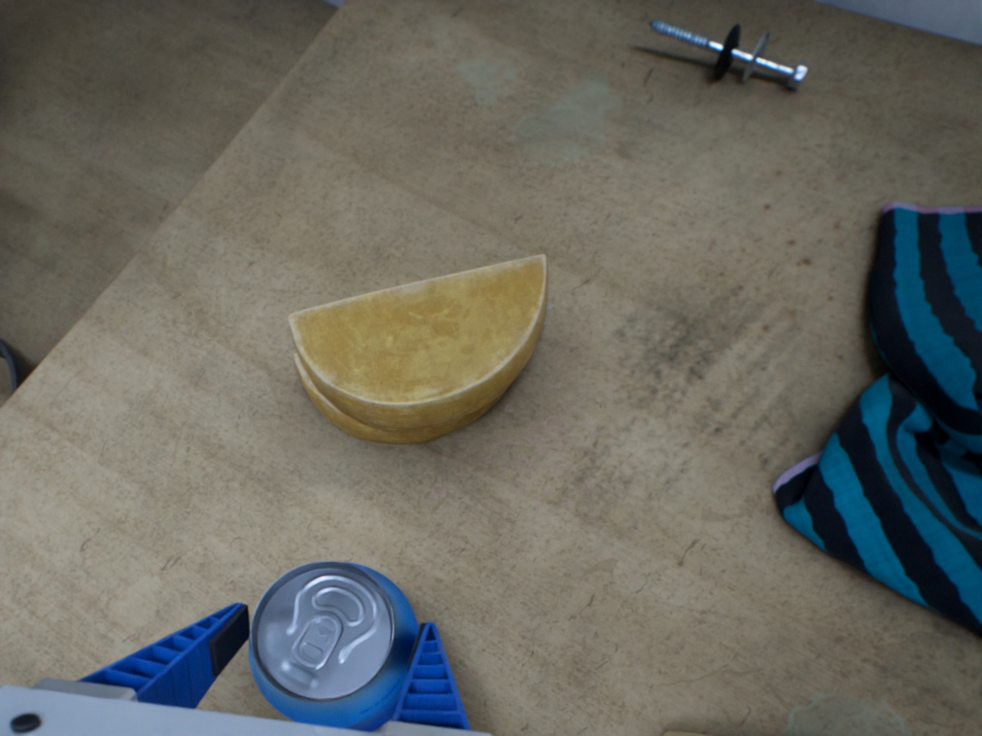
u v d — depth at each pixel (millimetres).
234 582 376
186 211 447
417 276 410
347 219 428
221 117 600
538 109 429
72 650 379
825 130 396
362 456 385
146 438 408
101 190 598
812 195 387
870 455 319
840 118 397
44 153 617
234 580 376
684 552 346
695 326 377
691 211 396
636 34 432
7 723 147
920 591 314
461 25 453
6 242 597
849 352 361
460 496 371
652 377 373
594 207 405
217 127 598
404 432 367
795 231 383
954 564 307
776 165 395
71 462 411
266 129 455
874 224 377
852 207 382
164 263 439
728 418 361
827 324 367
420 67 450
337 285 417
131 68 628
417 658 211
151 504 396
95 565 391
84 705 155
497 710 339
